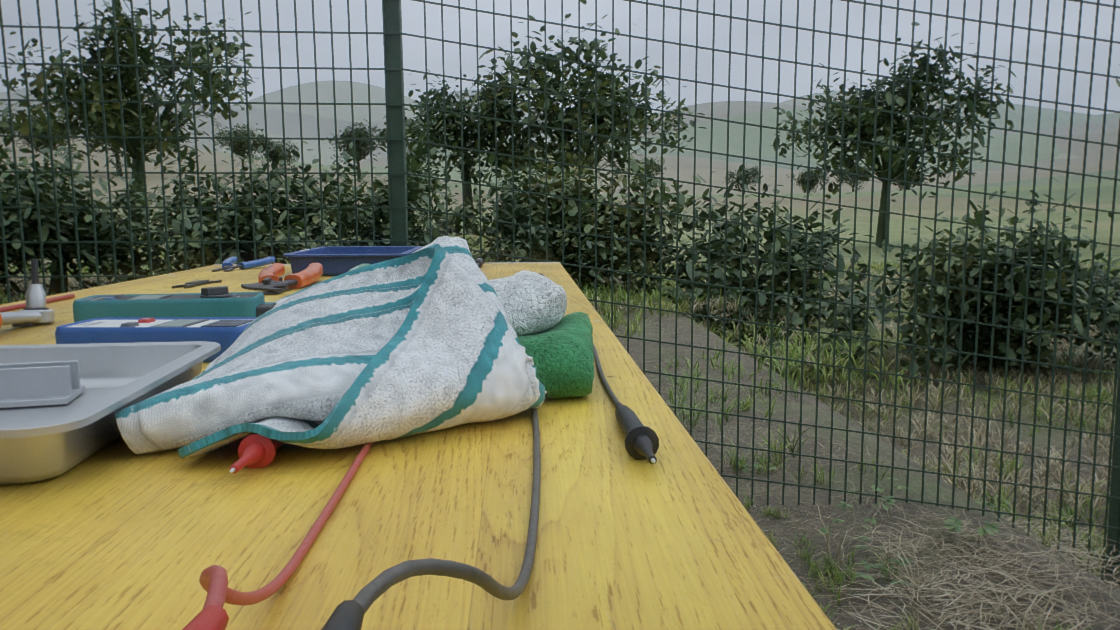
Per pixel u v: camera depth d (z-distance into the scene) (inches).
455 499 14.32
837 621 78.36
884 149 1261.08
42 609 10.58
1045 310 336.46
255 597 9.64
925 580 86.94
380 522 13.30
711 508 13.84
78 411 15.68
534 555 11.83
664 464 16.20
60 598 10.87
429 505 14.04
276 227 352.63
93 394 22.08
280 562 11.85
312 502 14.23
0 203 98.81
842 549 94.59
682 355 201.81
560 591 10.89
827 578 87.28
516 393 18.94
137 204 350.58
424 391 17.60
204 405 16.84
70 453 15.70
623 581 11.17
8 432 14.49
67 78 1281.40
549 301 22.97
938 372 338.32
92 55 1288.88
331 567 11.66
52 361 21.69
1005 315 358.06
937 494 109.39
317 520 13.02
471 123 1182.45
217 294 33.93
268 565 11.75
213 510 13.90
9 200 330.60
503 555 12.01
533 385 19.49
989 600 81.79
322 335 19.45
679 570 11.50
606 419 19.63
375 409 16.78
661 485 14.98
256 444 15.95
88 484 15.29
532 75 1234.74
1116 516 111.84
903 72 1351.23
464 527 13.07
